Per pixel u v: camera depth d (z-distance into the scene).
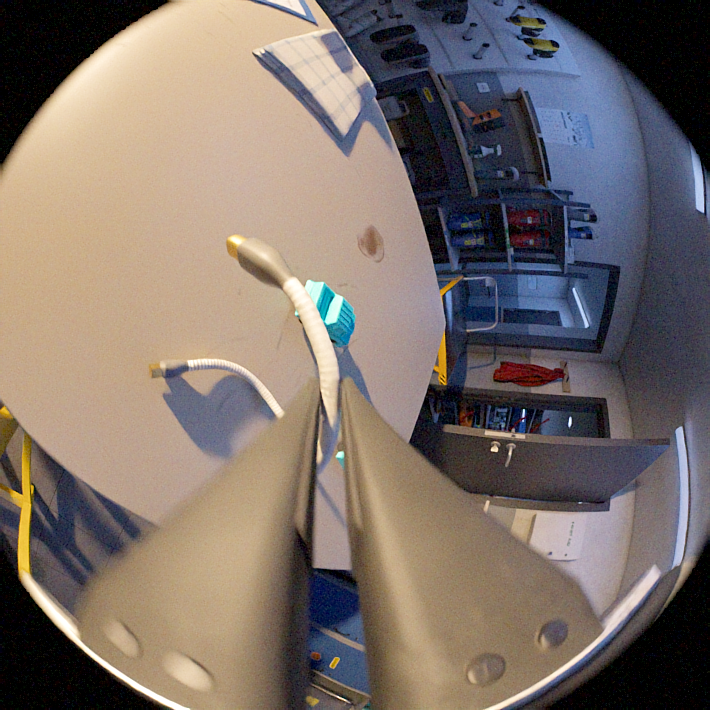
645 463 0.652
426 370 0.614
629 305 1.391
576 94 0.491
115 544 0.450
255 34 0.101
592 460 0.871
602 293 2.256
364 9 0.476
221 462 0.183
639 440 0.643
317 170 0.250
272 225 0.211
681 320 0.619
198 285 0.161
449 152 1.138
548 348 2.265
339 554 0.341
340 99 0.251
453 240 1.686
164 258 0.135
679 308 0.630
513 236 1.450
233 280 0.186
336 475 0.323
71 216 0.065
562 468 1.036
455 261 1.840
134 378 0.125
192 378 0.163
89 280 0.090
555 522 1.170
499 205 1.604
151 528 0.609
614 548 0.759
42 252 0.054
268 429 0.061
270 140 0.186
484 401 2.462
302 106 0.207
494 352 2.691
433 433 1.300
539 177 1.229
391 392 0.448
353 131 0.300
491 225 1.509
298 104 0.201
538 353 2.388
